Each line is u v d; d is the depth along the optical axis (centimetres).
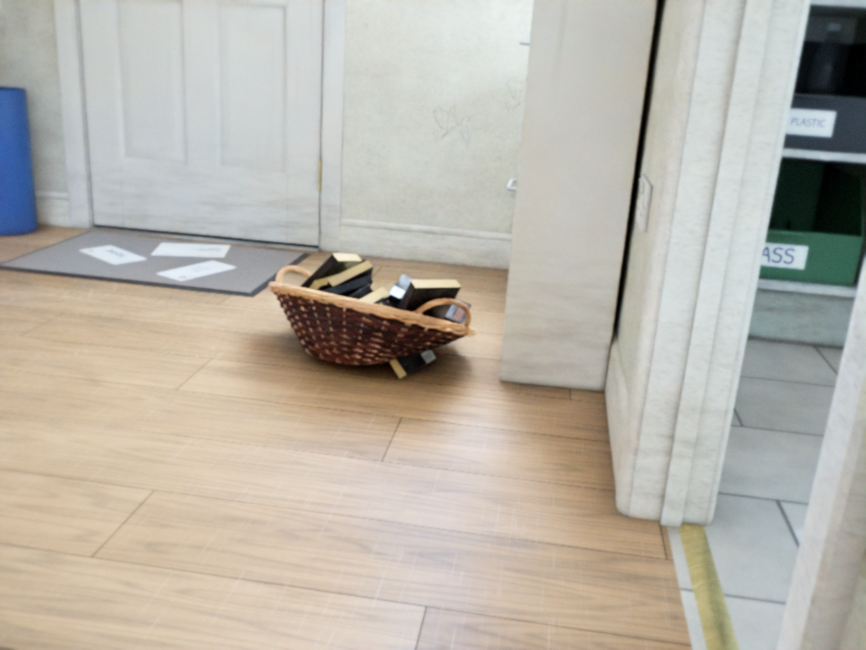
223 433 155.1
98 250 271.2
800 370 206.1
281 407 167.4
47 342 193.4
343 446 153.0
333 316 179.0
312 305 181.1
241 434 155.1
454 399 176.4
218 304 227.8
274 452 149.2
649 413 129.8
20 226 286.7
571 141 169.8
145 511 128.6
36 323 205.0
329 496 136.1
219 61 279.5
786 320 225.3
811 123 209.1
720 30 112.1
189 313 219.2
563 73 166.1
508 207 278.2
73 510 127.7
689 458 129.8
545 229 176.0
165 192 295.2
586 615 111.2
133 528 124.1
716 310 122.2
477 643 104.7
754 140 115.6
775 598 117.3
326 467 145.2
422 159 277.7
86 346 192.5
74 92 287.1
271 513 130.2
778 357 214.3
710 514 134.1
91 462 141.9
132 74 284.6
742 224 119.2
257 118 282.7
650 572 121.4
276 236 293.9
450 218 282.3
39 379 173.3
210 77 280.5
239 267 262.2
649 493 133.8
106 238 287.2
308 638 103.7
